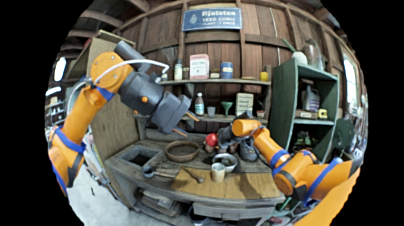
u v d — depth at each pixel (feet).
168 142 3.683
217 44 3.001
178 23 3.005
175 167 2.366
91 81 0.345
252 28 2.643
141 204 2.761
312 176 0.456
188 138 3.489
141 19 2.972
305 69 1.585
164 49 3.332
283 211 2.431
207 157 2.860
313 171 0.482
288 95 1.897
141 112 0.672
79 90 4.245
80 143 0.455
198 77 2.682
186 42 3.010
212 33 2.805
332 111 1.573
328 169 0.346
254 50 2.836
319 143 2.041
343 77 1.888
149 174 1.842
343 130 1.577
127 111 3.316
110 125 2.572
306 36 2.015
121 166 2.040
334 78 1.269
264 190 1.573
